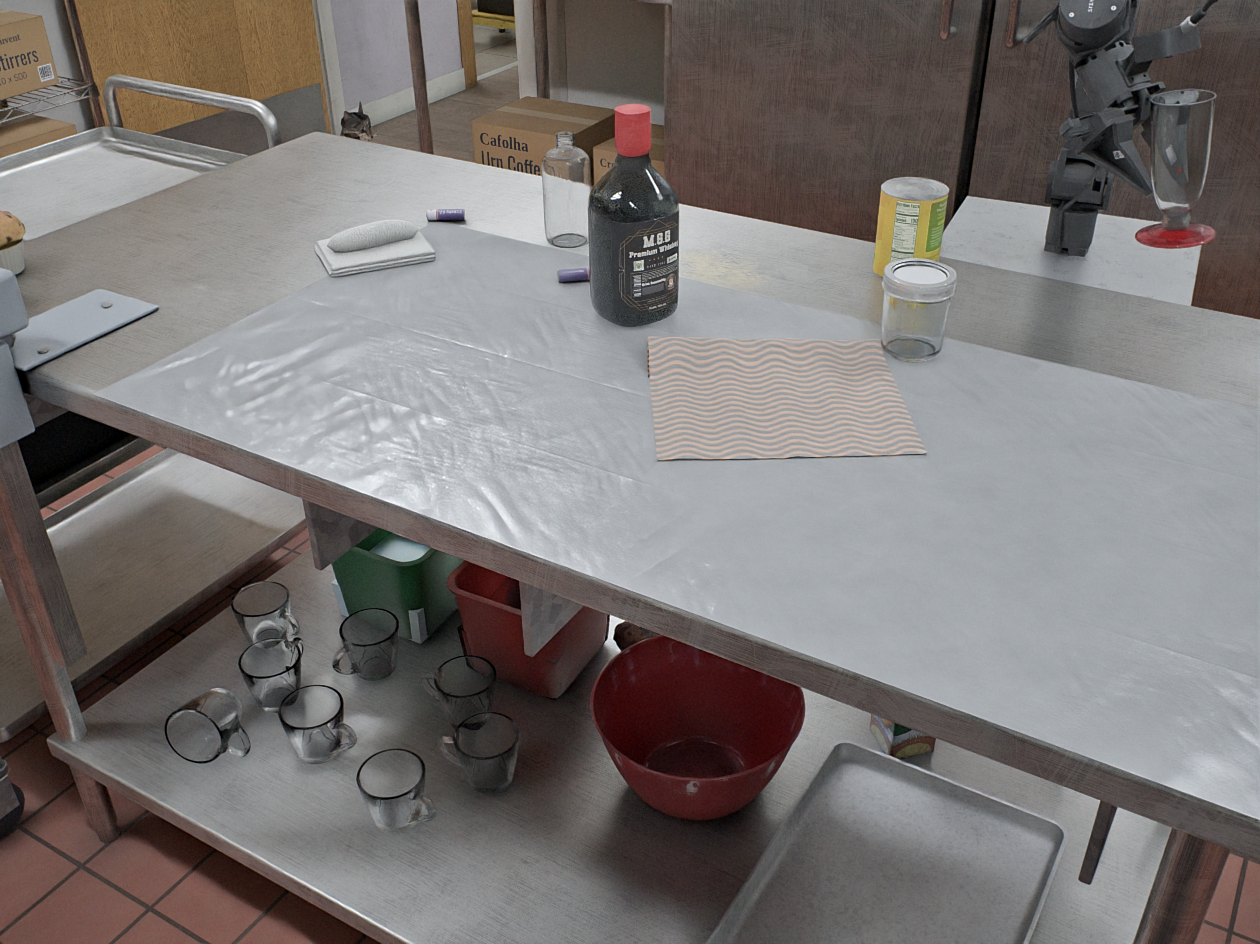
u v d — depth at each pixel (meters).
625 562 0.968
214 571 2.209
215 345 1.298
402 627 1.940
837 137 2.659
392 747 1.758
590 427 1.146
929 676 0.854
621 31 3.761
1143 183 1.221
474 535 1.010
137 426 1.199
